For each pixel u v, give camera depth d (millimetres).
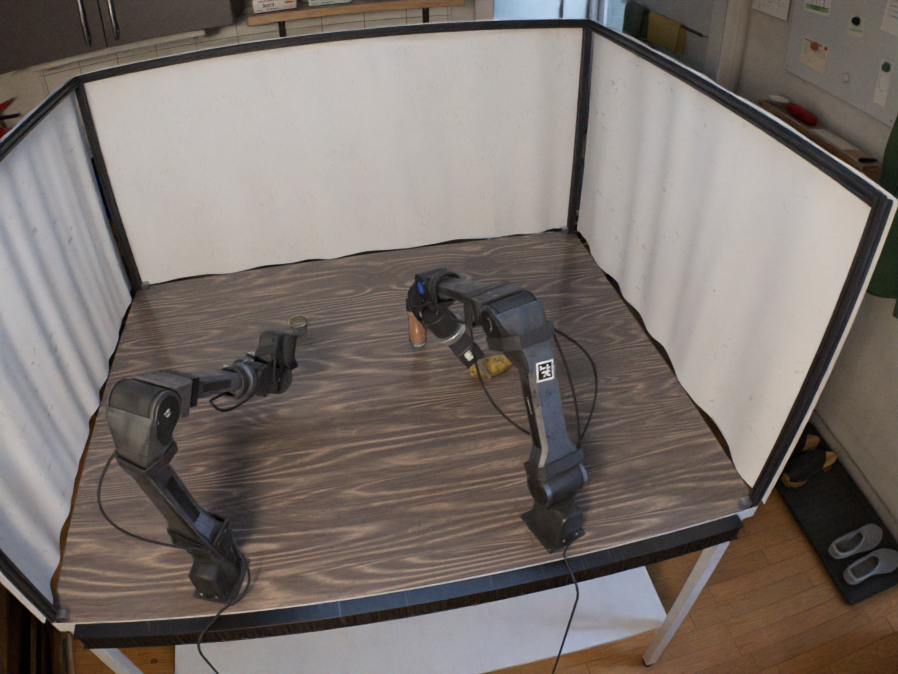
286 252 1752
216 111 1461
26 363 1029
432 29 1423
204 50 1343
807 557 1829
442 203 1768
